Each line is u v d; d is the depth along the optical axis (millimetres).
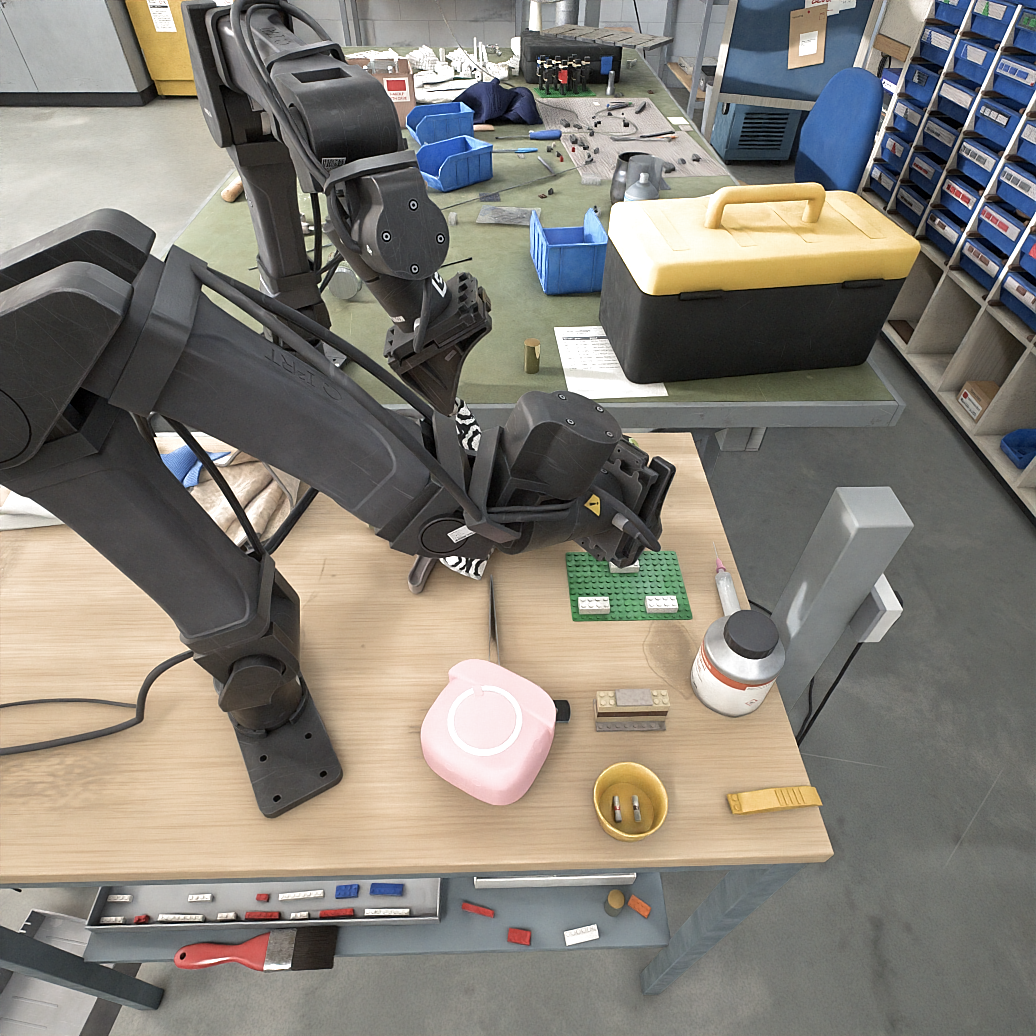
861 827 1290
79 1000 1078
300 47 495
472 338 574
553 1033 1058
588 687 611
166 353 297
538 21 2578
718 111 4141
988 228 2023
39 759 557
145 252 311
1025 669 1547
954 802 1326
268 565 490
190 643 448
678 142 1797
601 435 416
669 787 546
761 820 528
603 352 1027
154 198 3617
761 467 2056
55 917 1155
